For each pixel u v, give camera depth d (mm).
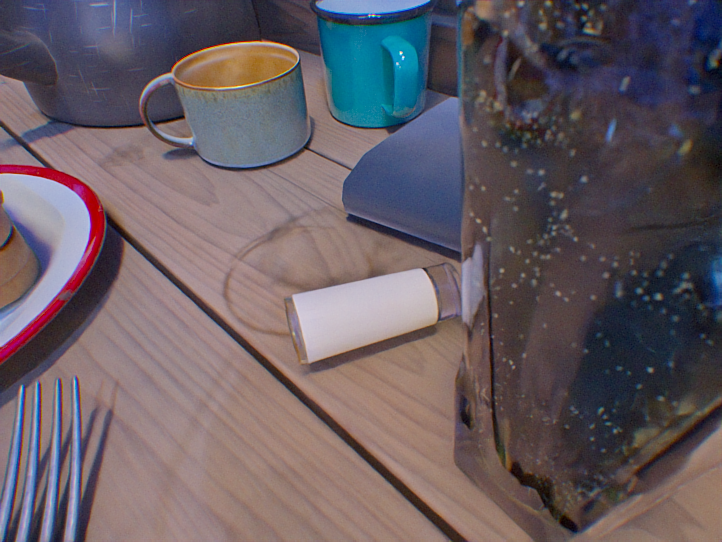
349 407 173
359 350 191
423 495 149
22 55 306
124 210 274
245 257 238
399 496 149
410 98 289
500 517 143
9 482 147
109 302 219
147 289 224
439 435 163
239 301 215
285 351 193
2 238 200
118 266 238
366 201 234
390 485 152
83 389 185
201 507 149
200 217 265
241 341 208
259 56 323
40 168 274
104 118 346
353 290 179
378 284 181
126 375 188
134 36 317
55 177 268
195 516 148
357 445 168
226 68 325
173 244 249
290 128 294
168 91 343
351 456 159
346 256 234
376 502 148
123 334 204
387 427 166
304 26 447
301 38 459
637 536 137
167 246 248
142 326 207
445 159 232
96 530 146
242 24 370
